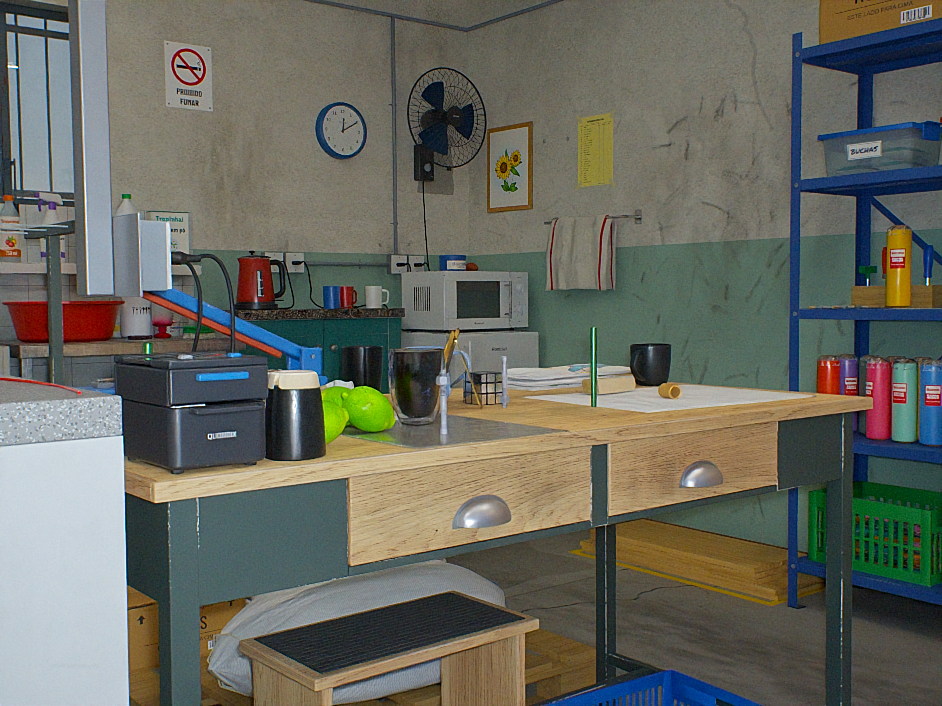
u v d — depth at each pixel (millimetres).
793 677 2761
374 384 1930
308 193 4684
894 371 3154
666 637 3086
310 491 1279
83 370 4098
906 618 3258
